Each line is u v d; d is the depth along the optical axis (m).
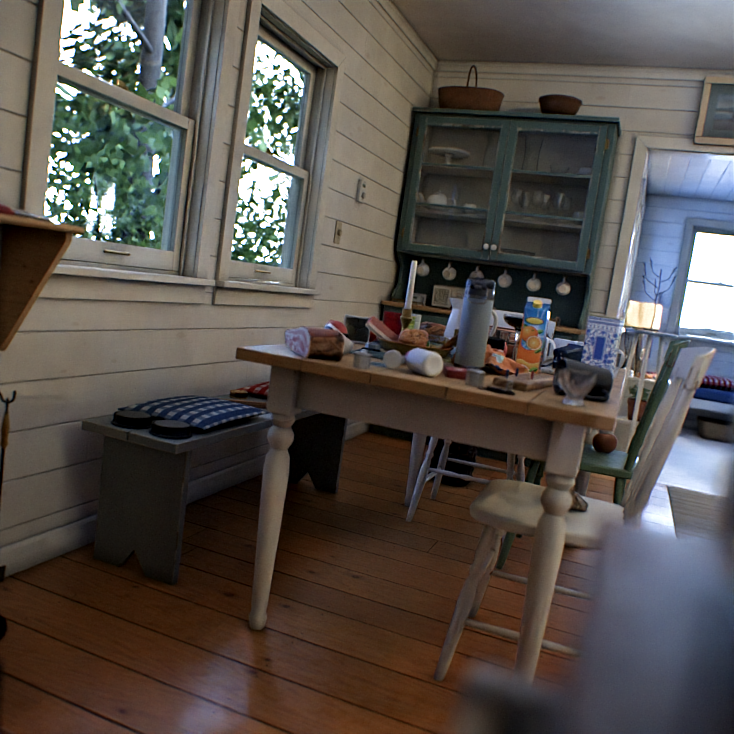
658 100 4.221
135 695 1.540
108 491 2.153
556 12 3.625
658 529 0.383
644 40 3.814
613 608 0.270
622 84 4.290
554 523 1.585
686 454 5.474
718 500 4.082
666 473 4.665
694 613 0.276
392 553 2.593
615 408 1.595
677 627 0.261
